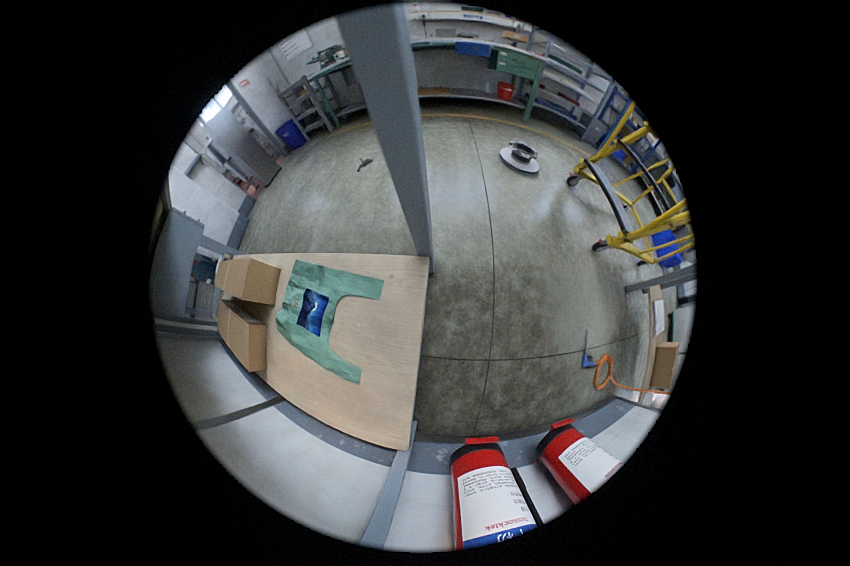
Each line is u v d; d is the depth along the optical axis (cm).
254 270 32.6
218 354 29.9
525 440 28.8
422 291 37.3
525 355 45.0
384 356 34.1
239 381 27.4
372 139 91.5
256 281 33.6
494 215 60.7
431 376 47.4
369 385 32.4
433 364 48.5
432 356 49.3
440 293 54.7
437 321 52.3
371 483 14.8
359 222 67.0
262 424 17.5
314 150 106.7
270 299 39.7
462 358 48.0
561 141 79.1
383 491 11.0
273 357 36.3
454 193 65.7
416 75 86.9
